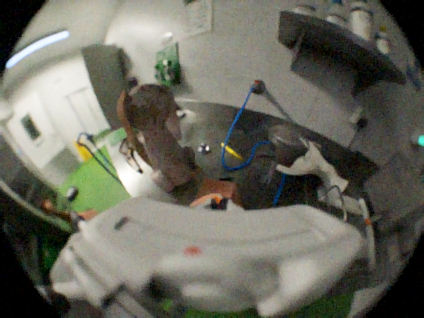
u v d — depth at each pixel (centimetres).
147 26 34.8
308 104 31.2
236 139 43.1
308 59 20.0
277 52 25.4
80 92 87.8
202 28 29.9
